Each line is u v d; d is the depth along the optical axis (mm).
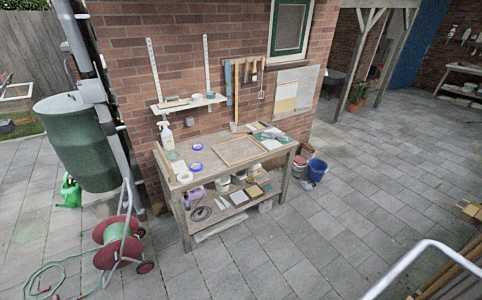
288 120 2639
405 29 3846
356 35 4705
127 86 1532
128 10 1325
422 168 3043
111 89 2830
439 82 5182
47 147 3418
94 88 1423
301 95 2515
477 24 4755
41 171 2931
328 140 3656
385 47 6528
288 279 1799
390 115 4508
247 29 1783
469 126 4119
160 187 2136
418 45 5335
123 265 1741
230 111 2114
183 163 1718
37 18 4428
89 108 1715
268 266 1888
